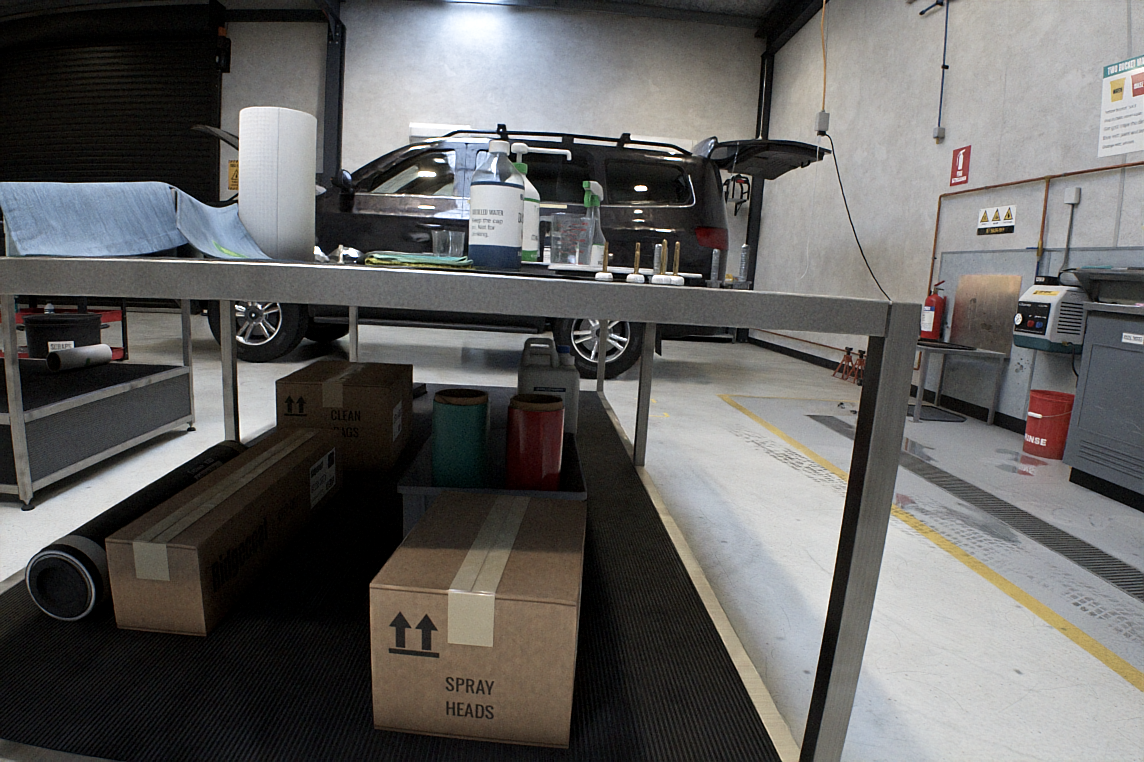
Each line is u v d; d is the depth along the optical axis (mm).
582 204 5093
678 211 5171
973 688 1323
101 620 830
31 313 3709
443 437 1026
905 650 1478
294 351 5961
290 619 892
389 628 660
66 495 2065
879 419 532
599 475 1662
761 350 8874
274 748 640
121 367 2802
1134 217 3238
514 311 496
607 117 9364
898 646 1496
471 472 1040
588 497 1489
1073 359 3506
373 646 665
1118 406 2677
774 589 1774
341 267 483
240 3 8707
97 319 3420
